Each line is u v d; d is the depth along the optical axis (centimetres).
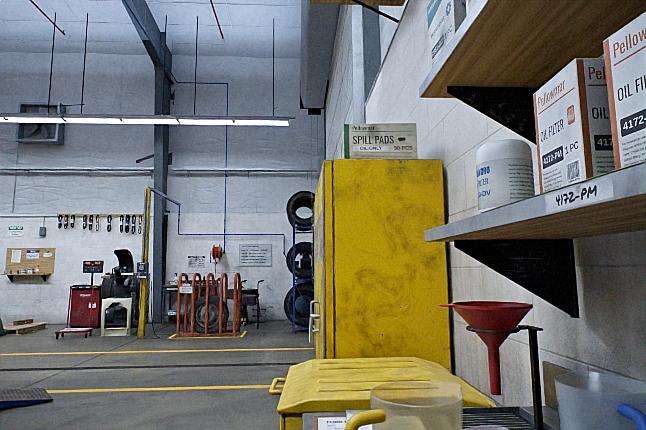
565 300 92.8
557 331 102.1
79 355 646.4
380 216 172.2
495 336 83.2
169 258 1078.8
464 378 159.1
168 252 1080.5
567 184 51.8
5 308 1041.1
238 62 1167.5
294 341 756.5
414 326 167.6
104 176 1110.0
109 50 1135.4
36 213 1073.4
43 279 1045.6
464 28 75.9
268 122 991.7
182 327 956.9
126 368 557.3
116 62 1148.9
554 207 49.3
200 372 531.7
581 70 49.8
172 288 1007.1
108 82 1141.6
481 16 70.7
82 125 1121.8
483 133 142.7
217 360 601.9
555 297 92.7
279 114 1158.0
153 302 1035.4
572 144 50.6
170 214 1092.7
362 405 108.8
